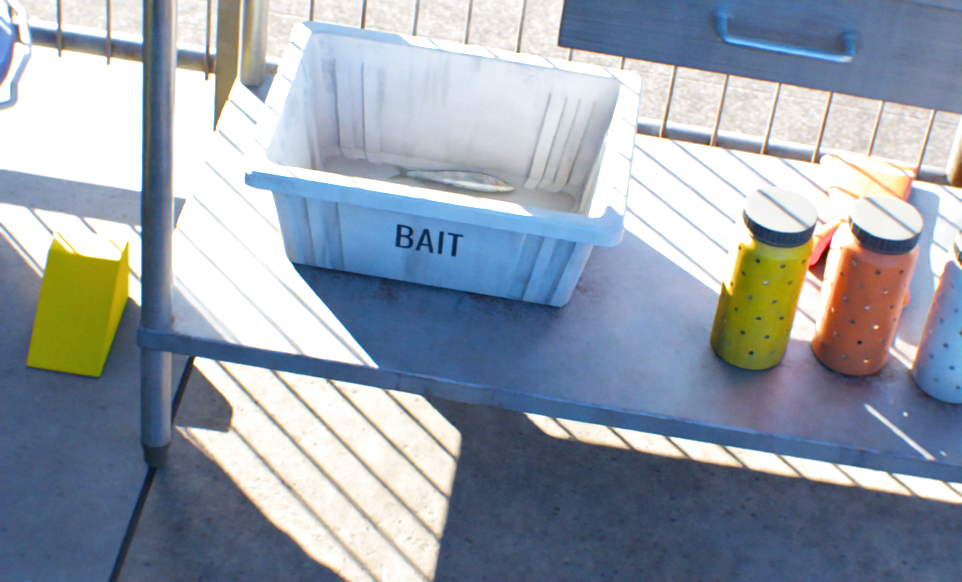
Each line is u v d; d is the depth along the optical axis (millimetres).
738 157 2847
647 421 2438
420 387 2450
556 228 2418
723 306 2482
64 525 2507
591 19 2106
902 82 2104
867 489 2708
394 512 2586
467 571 2524
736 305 2458
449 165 2738
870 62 2095
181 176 3061
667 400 2452
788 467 2725
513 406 2450
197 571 2475
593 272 2621
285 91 2555
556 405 2440
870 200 2442
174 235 2589
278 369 2461
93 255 2746
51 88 3196
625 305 2578
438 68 2674
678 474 2693
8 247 2894
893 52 2084
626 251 2661
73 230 2938
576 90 2668
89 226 2949
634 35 2111
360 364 2443
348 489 2608
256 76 2843
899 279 2428
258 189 2440
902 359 2556
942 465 2423
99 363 2713
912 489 2717
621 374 2479
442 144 2726
